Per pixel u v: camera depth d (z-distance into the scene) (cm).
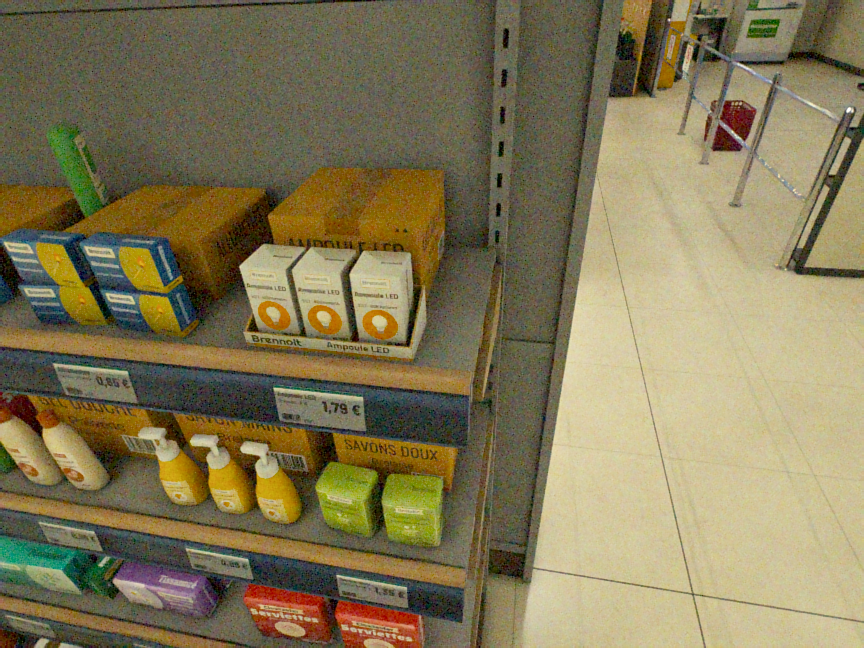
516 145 91.4
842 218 309.9
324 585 84.8
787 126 615.7
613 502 201.3
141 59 83.0
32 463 92.1
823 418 232.5
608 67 79.8
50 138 79.6
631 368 266.2
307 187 75.8
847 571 175.3
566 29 79.4
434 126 80.3
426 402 60.4
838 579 173.2
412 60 75.2
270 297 63.0
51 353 69.7
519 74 84.5
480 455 98.2
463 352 64.2
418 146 82.7
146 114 88.6
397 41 74.1
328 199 71.4
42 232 68.1
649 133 615.7
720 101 481.9
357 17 73.2
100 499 93.5
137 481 96.5
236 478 85.2
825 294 315.2
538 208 97.5
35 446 91.3
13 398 100.7
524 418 131.8
